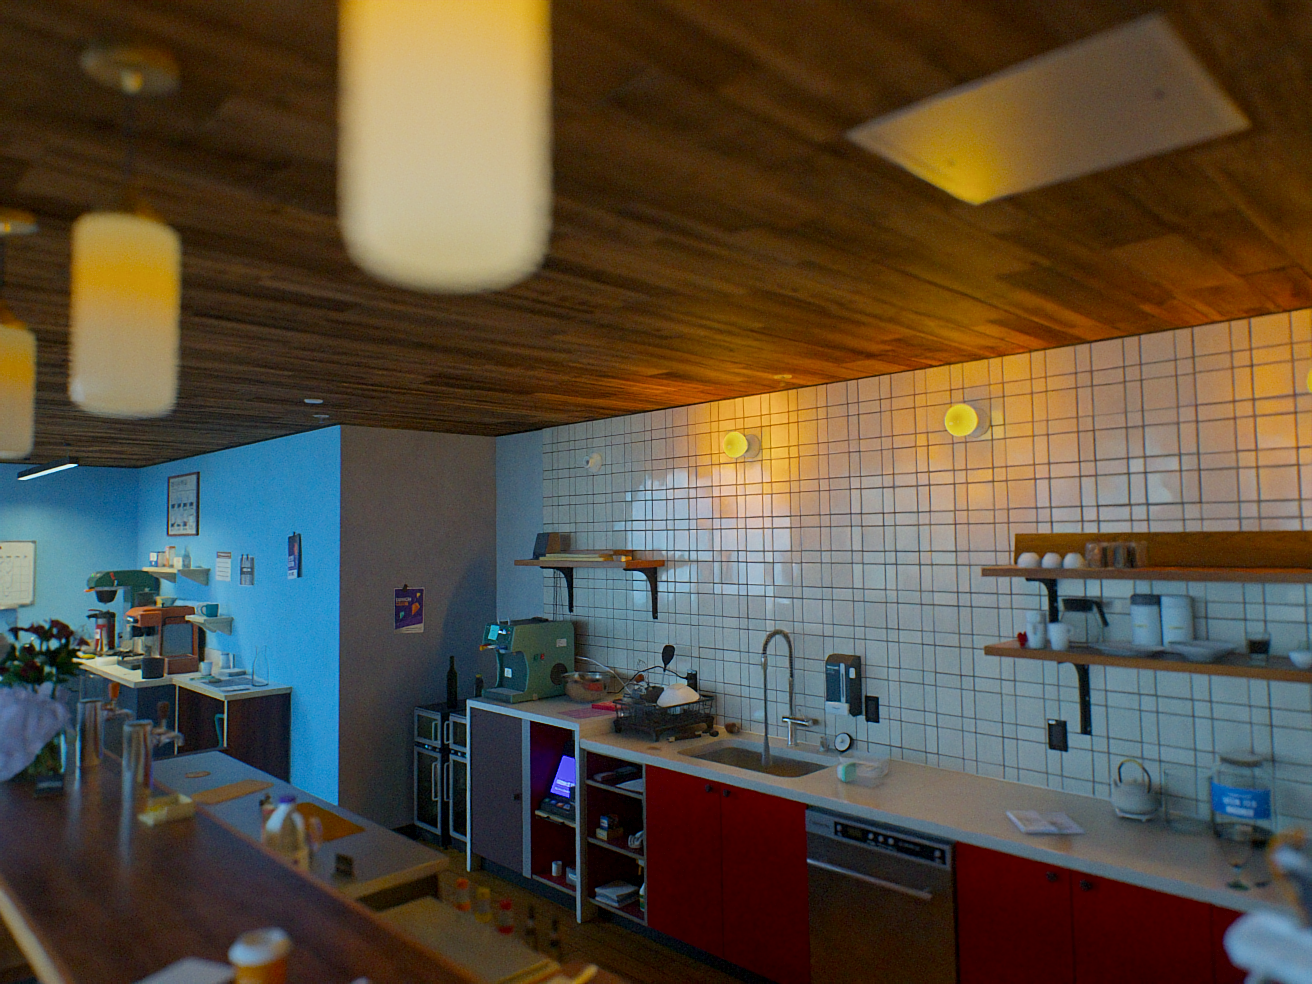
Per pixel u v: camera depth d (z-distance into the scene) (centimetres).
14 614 750.6
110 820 243.7
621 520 512.9
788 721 412.7
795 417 427.2
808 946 337.2
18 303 258.3
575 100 143.5
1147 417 317.2
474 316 282.6
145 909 184.2
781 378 394.1
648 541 496.5
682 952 393.9
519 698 488.9
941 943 297.8
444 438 579.0
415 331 301.7
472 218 55.7
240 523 639.1
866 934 318.1
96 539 795.2
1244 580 269.1
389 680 543.5
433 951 163.5
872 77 137.6
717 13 120.0
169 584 749.5
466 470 589.3
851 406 405.1
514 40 58.2
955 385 369.4
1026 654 315.1
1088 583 329.6
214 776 358.8
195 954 163.7
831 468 411.7
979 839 288.5
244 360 343.7
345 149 159.5
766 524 437.7
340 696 521.5
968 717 361.1
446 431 578.7
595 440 531.5
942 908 298.0
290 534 576.4
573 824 437.5
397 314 277.2
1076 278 247.8
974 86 139.8
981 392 361.4
